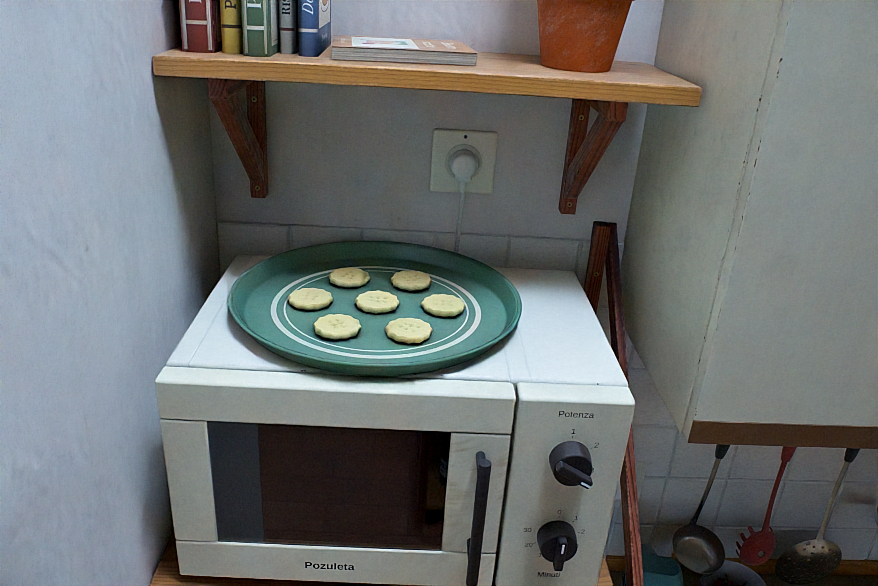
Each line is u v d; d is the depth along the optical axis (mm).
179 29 787
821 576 1194
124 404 687
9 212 471
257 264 863
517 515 729
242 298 803
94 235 603
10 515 487
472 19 879
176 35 779
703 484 1172
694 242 746
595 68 768
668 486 1173
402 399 670
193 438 686
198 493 714
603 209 982
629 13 878
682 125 795
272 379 674
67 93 541
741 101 649
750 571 1191
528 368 718
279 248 994
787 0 573
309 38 742
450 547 746
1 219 462
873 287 670
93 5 575
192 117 852
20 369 494
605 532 741
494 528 736
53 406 545
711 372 707
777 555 1241
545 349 755
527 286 902
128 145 665
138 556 738
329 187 965
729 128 672
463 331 777
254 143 870
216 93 729
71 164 555
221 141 937
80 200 574
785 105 599
